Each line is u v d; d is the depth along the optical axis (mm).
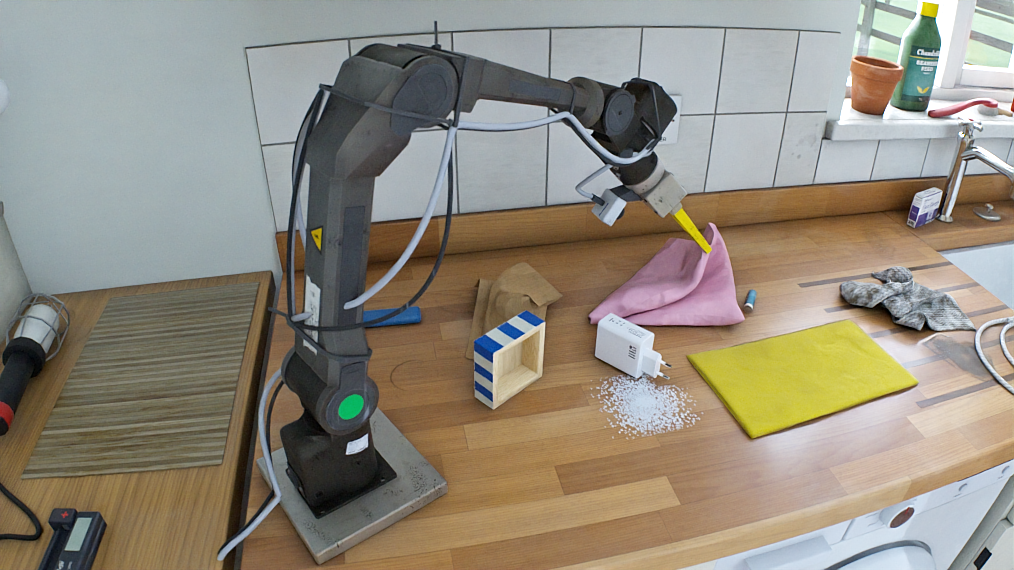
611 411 759
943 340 857
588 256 1082
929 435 695
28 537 563
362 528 595
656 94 737
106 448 691
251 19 850
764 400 761
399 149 504
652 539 600
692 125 1064
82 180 908
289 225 545
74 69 824
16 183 884
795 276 1021
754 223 1184
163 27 827
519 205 1078
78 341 874
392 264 1064
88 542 554
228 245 1017
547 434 729
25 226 921
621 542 599
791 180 1162
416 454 680
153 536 592
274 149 946
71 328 902
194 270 1026
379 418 727
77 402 757
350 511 612
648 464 685
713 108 1055
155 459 681
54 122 854
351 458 608
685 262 937
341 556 586
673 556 591
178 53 851
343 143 479
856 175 1188
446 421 748
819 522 627
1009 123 1188
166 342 873
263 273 1042
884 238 1137
